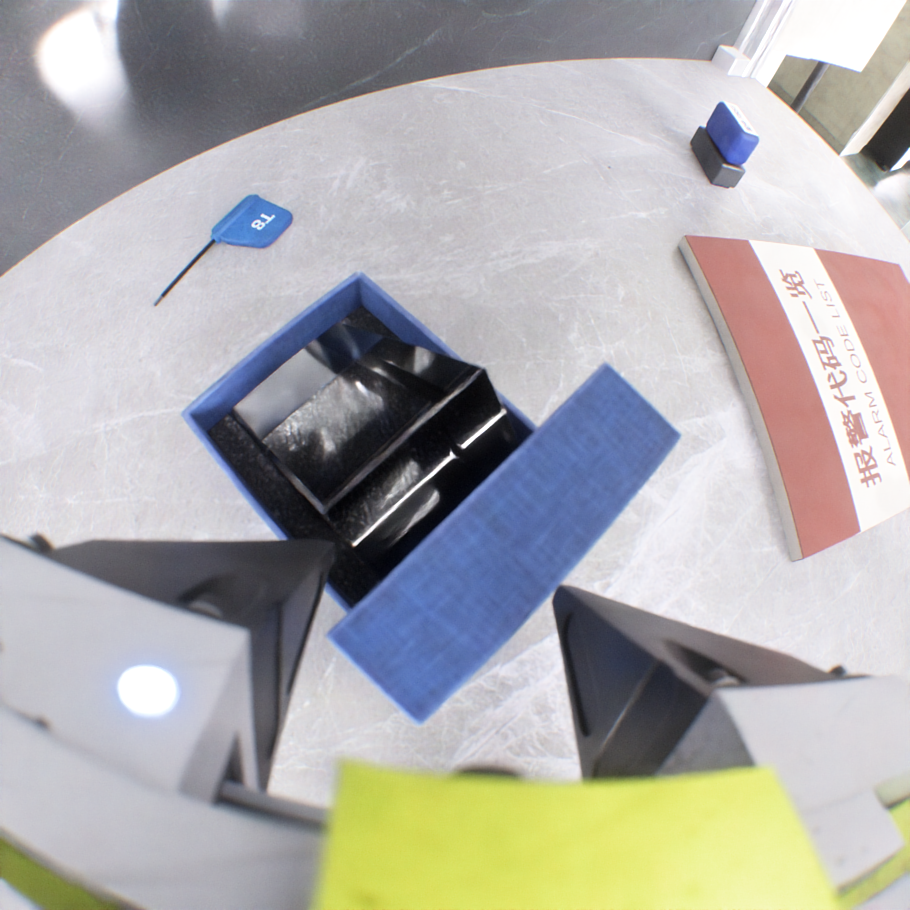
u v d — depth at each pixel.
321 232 0.239
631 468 0.103
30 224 0.203
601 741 0.072
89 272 0.219
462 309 0.232
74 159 0.191
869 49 0.532
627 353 0.235
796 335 0.244
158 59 0.173
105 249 0.225
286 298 0.225
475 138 0.274
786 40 0.470
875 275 0.282
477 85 0.296
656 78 0.337
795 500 0.211
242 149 0.256
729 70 0.365
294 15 0.196
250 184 0.246
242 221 0.230
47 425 0.191
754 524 0.216
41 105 0.144
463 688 0.182
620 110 0.307
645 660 0.068
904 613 0.210
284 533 0.136
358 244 0.238
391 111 0.277
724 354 0.244
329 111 0.273
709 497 0.217
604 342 0.236
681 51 0.353
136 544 0.065
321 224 0.240
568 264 0.248
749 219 0.285
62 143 0.176
